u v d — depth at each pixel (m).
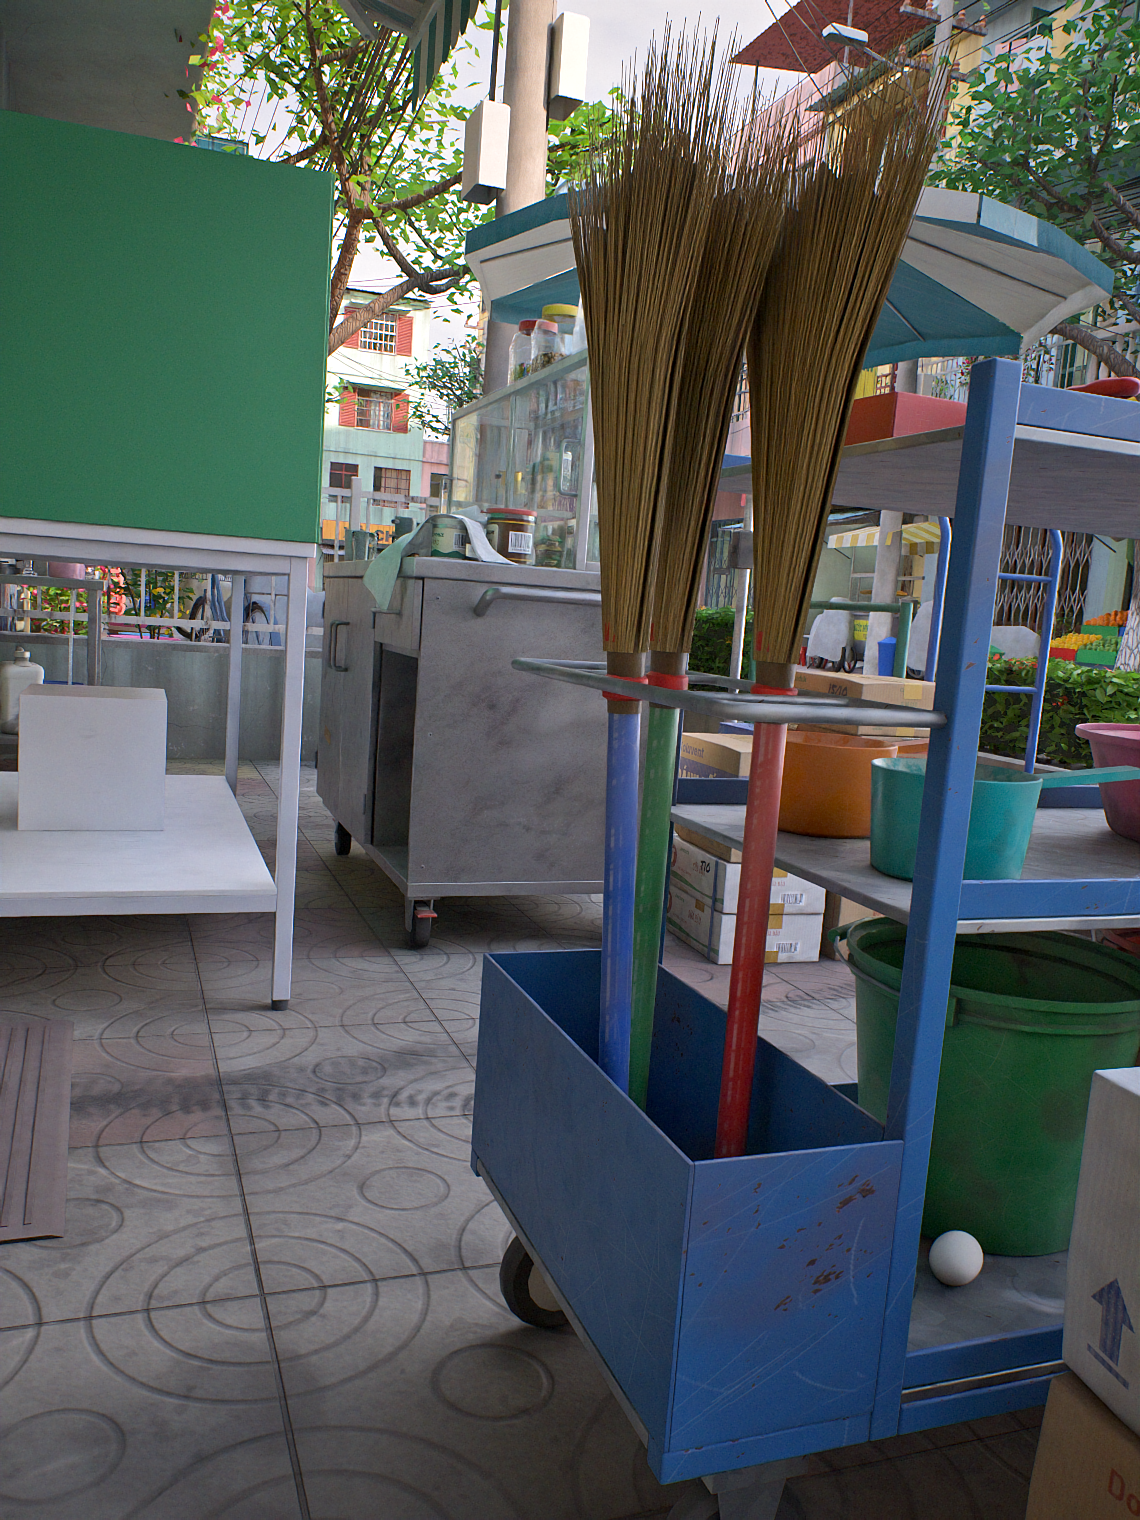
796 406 0.915
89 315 1.878
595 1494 1.035
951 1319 0.985
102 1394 1.116
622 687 0.915
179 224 1.902
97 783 2.488
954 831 0.823
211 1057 1.929
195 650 5.131
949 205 3.242
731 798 1.296
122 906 2.044
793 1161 0.817
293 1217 1.455
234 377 1.963
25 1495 0.988
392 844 2.861
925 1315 0.988
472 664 2.478
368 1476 1.037
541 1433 1.106
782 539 0.934
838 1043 2.204
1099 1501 0.792
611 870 0.983
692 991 1.161
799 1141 0.976
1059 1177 1.073
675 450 1.006
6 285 1.834
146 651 5.064
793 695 0.963
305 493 2.028
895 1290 0.866
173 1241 1.384
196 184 1.902
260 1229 1.423
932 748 0.828
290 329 1.981
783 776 1.135
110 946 2.469
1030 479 0.984
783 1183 0.817
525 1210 1.093
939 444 0.838
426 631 2.434
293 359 1.990
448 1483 1.035
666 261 0.850
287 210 1.952
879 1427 0.880
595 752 2.603
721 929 2.640
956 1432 1.149
